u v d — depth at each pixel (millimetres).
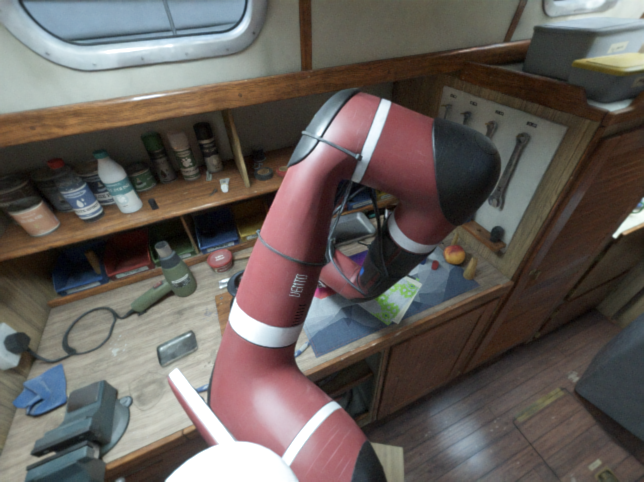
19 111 583
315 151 330
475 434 1400
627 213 1028
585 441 1362
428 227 395
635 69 631
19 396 760
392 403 1287
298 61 735
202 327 901
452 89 974
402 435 1409
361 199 1385
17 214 786
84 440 615
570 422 1421
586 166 718
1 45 514
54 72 567
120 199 874
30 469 546
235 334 387
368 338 851
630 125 705
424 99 1120
